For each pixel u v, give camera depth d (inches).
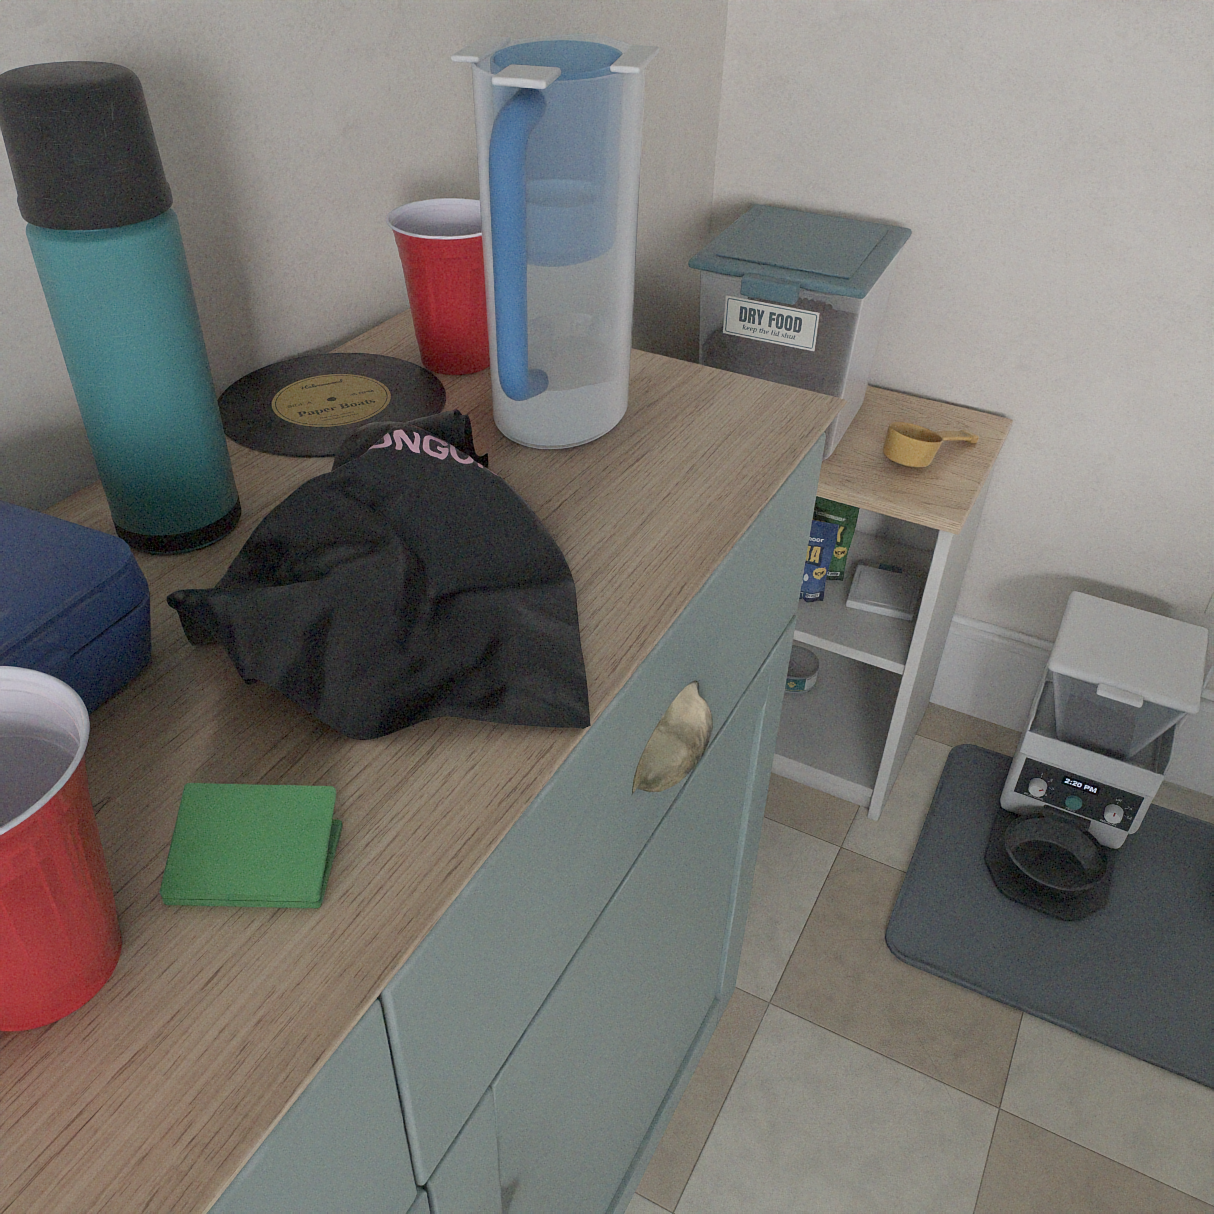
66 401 28.19
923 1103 51.34
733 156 61.01
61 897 14.85
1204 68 48.60
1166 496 59.73
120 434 23.81
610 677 22.70
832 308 63.08
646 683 24.90
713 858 39.14
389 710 21.58
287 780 20.14
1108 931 59.22
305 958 17.10
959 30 52.39
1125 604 64.31
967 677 71.69
